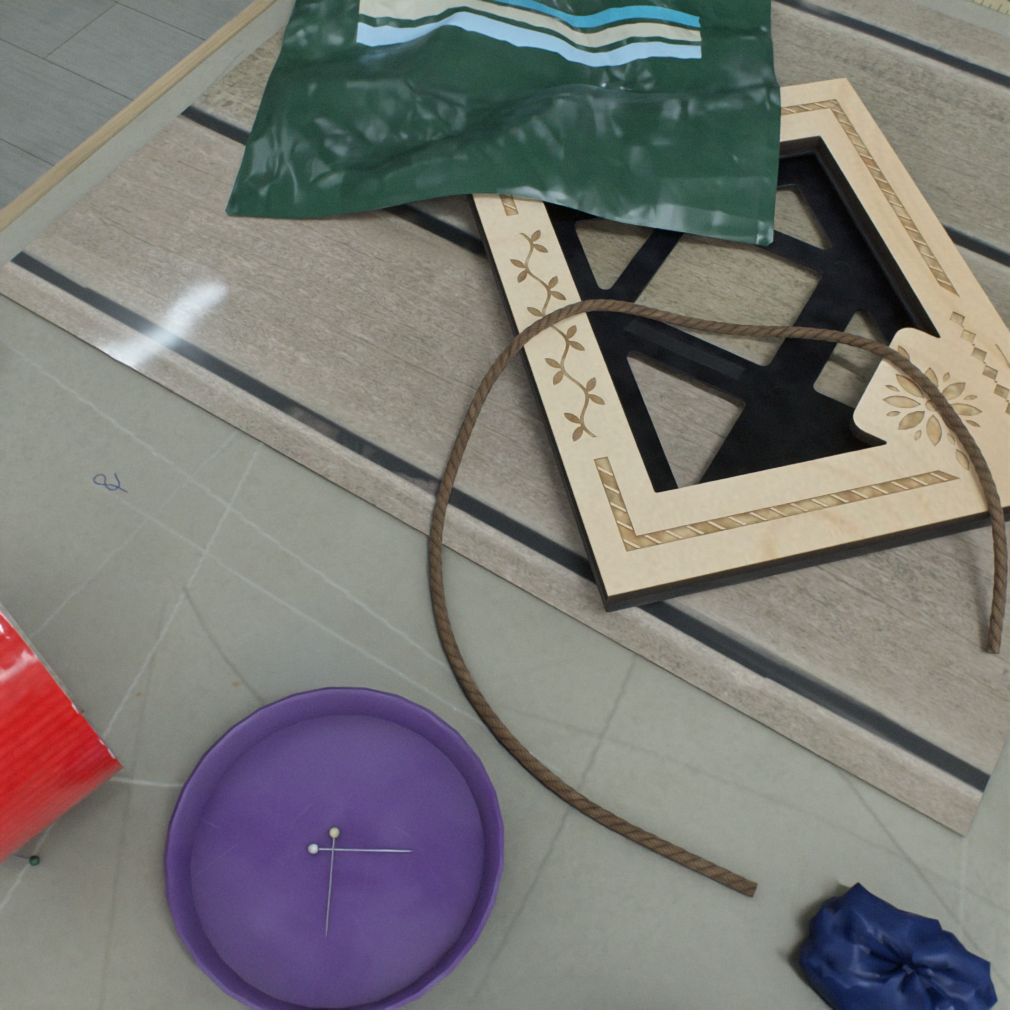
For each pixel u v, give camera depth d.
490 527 0.468
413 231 0.555
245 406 0.500
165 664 0.437
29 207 0.568
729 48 0.610
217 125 0.595
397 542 0.466
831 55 0.626
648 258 0.536
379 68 0.599
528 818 0.407
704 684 0.432
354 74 0.598
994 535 0.439
